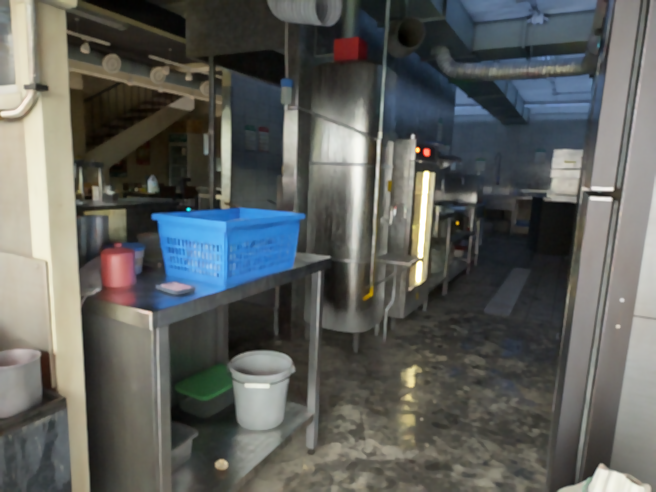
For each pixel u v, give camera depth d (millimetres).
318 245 3045
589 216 995
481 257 6970
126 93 9249
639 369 984
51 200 1002
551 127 9711
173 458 1488
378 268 3110
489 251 7576
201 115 10610
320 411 2299
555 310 4274
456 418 2286
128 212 3947
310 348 1872
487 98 6686
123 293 1195
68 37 5897
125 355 1146
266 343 3167
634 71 940
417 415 2300
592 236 997
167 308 1095
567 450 1077
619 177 976
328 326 3085
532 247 6681
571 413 1063
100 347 1191
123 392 1169
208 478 1482
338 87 2830
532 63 3725
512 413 2359
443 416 2300
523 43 4041
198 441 1679
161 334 1113
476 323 3794
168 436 1173
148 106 9699
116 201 3845
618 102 945
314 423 1914
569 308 1386
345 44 2810
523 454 2010
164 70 6242
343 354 3032
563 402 1068
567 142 9605
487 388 2628
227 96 5117
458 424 2232
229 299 1296
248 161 5507
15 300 1088
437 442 2074
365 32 3705
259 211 1661
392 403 2410
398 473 1847
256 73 4051
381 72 2804
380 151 2737
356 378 2686
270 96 5746
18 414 958
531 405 2451
